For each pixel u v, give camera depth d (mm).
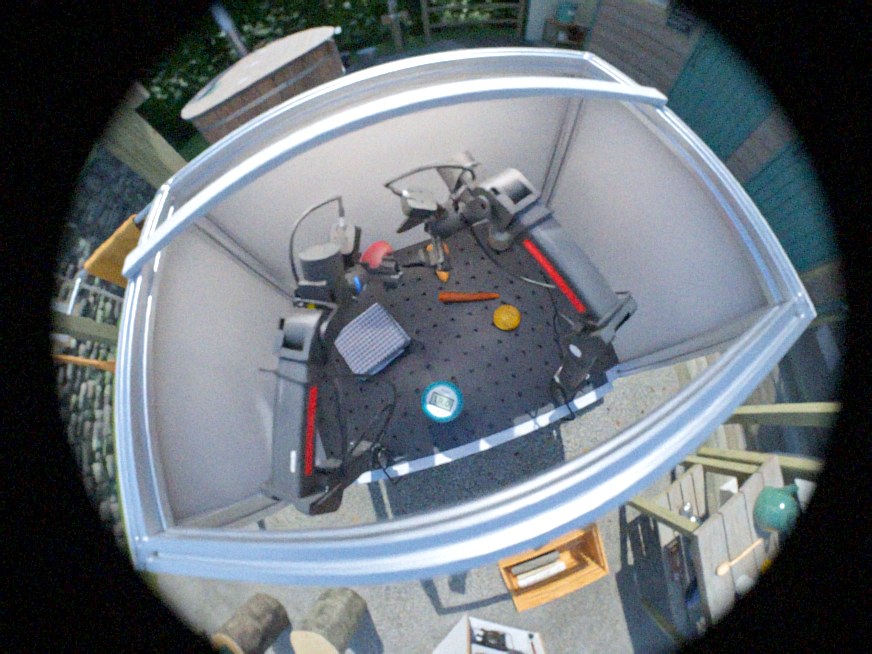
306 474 289
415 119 435
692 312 394
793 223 1021
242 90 1079
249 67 1264
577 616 936
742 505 491
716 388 145
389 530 157
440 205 409
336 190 541
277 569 125
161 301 279
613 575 1010
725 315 309
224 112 1170
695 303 380
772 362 143
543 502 137
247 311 558
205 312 397
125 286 626
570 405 709
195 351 346
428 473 1309
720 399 150
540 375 735
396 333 725
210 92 1211
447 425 712
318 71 1399
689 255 361
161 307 278
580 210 671
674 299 439
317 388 327
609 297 322
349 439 709
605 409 1344
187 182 284
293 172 439
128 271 205
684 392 171
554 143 577
